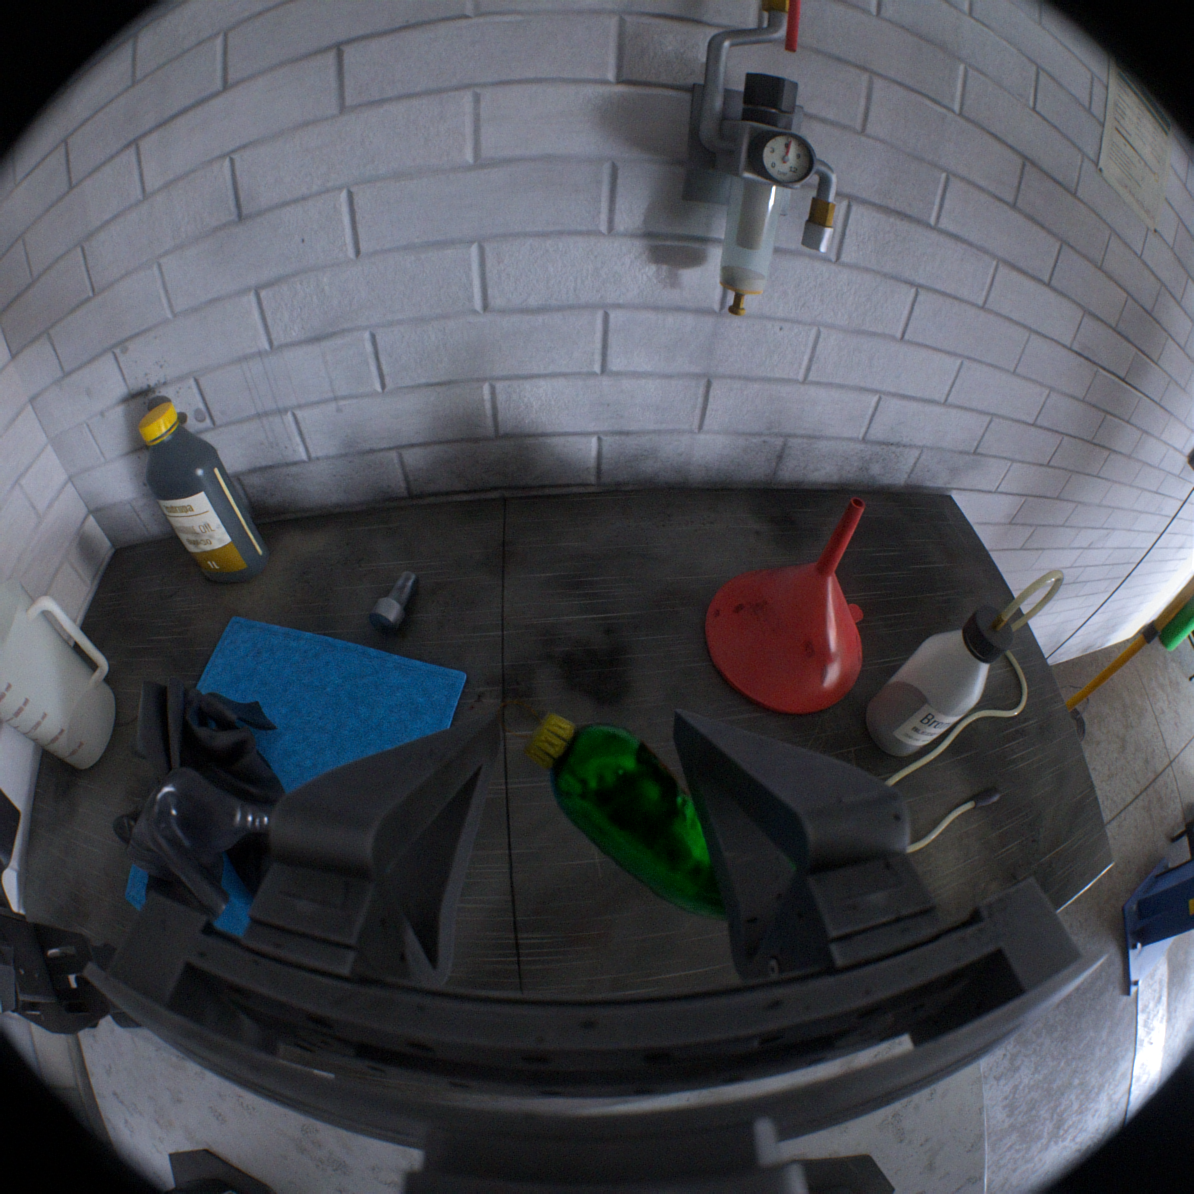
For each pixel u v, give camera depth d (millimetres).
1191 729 1224
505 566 522
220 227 269
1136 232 234
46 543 368
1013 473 634
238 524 446
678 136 290
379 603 449
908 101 225
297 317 372
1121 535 822
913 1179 141
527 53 215
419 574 511
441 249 355
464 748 108
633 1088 51
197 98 145
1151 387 449
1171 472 629
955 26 124
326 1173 155
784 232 365
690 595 509
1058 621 1161
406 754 97
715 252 384
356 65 189
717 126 249
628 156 305
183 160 193
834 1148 202
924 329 443
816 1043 54
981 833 348
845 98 240
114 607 456
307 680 422
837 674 424
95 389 335
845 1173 172
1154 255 245
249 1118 174
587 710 429
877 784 74
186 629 449
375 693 421
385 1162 186
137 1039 180
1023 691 443
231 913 277
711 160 306
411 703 418
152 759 296
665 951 307
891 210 332
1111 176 186
